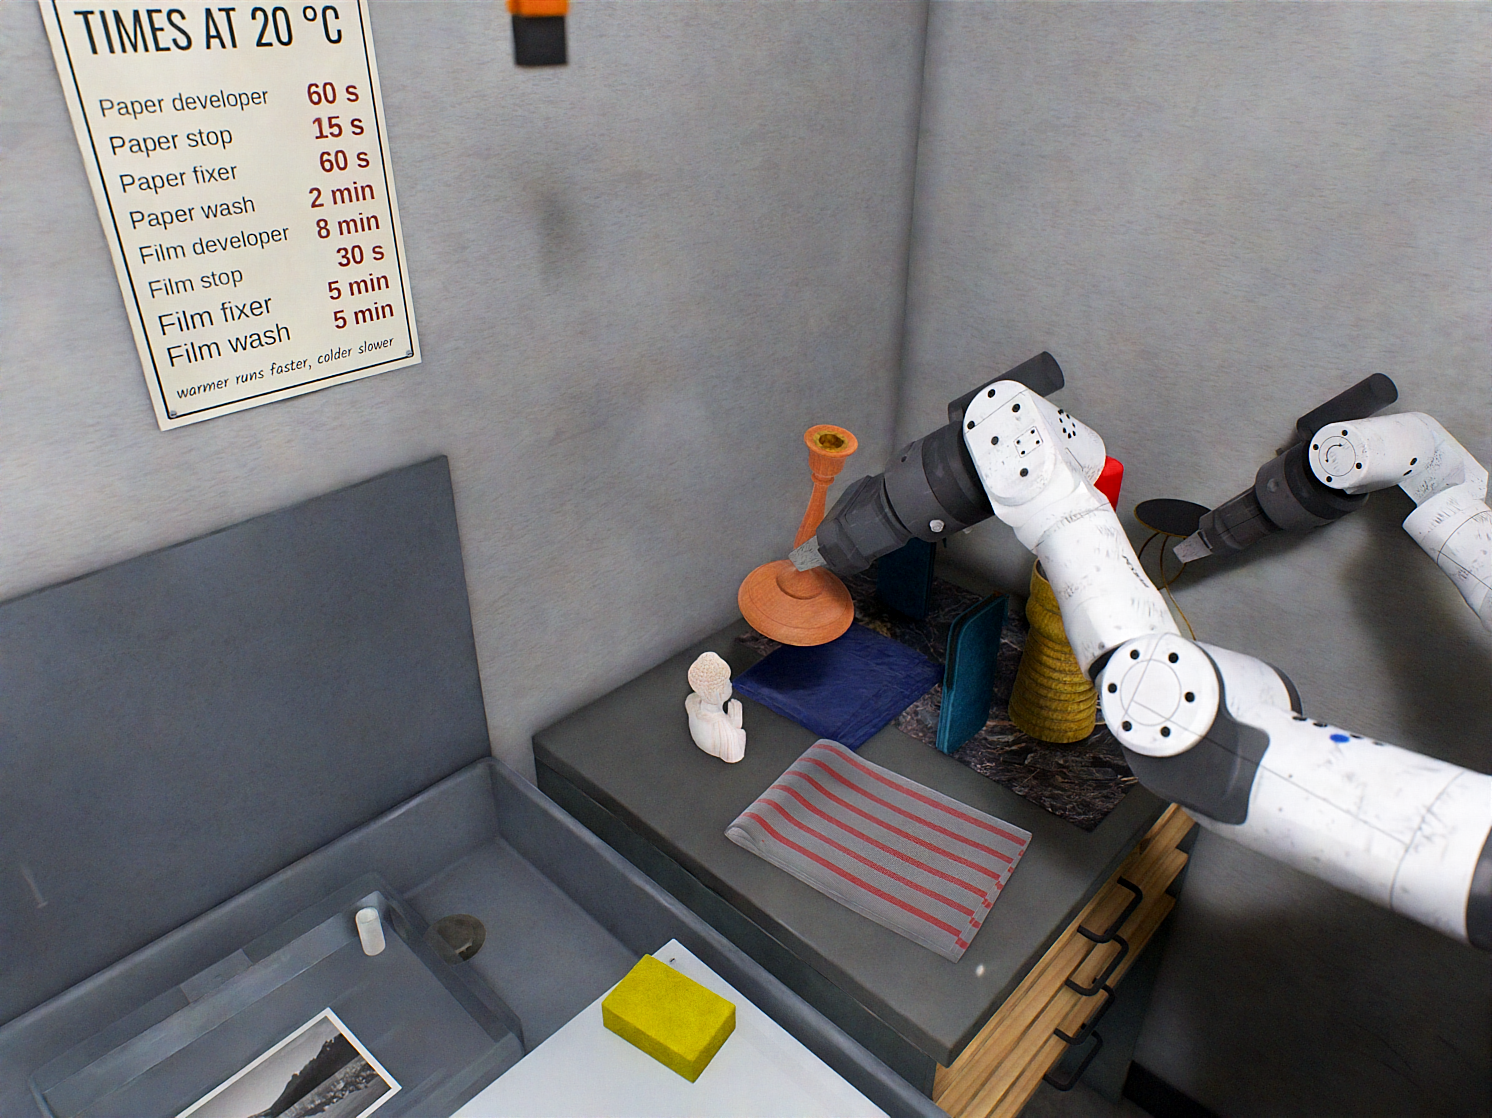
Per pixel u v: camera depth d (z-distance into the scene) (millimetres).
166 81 757
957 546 1652
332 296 904
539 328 1083
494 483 1108
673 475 1310
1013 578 1597
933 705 1329
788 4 1183
